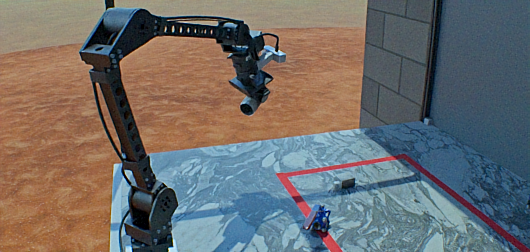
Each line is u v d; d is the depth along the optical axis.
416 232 1.104
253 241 1.086
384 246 1.054
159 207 0.932
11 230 2.394
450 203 1.231
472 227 1.110
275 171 1.448
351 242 1.075
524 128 1.331
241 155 1.566
